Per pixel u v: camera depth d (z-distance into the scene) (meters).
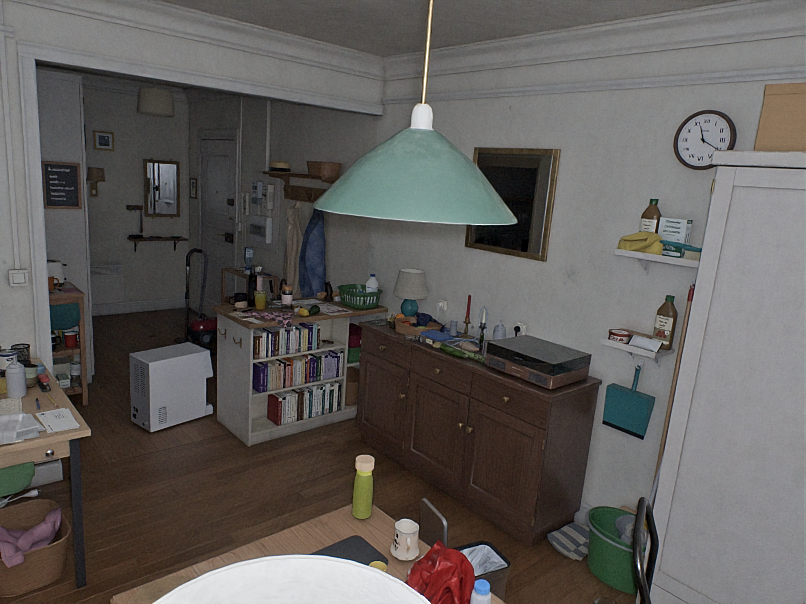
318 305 4.259
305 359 4.021
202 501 3.190
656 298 2.822
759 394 1.983
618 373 3.008
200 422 4.151
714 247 2.043
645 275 2.854
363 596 0.528
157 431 3.964
